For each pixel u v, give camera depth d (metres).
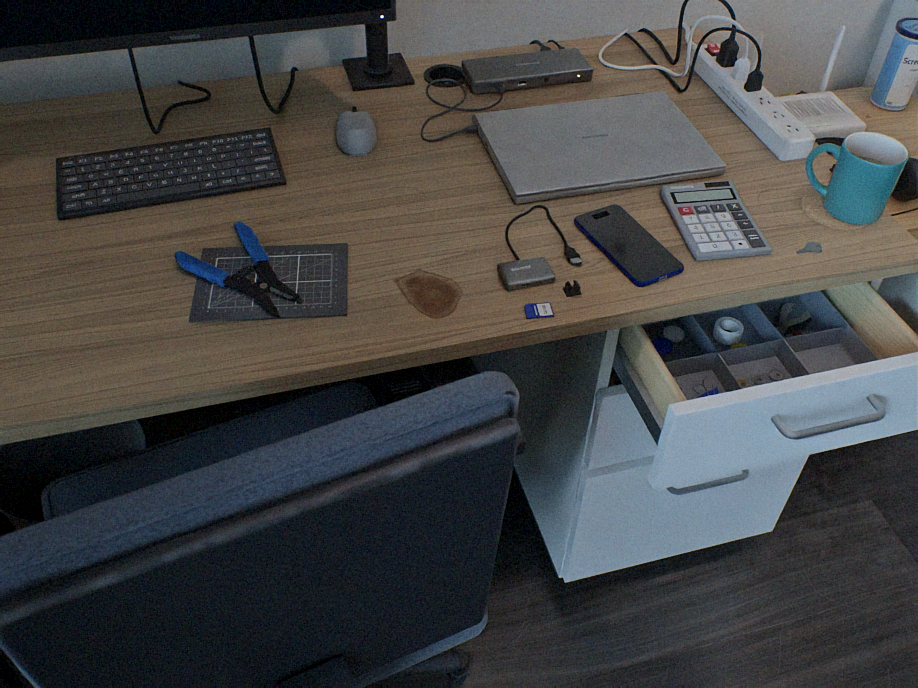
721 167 1.233
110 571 0.571
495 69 1.400
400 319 1.022
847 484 1.782
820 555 1.663
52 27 1.047
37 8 1.028
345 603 0.747
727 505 1.495
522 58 1.429
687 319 1.237
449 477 0.668
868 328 1.191
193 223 1.142
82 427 0.927
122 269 1.075
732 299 1.077
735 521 1.544
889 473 1.804
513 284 1.055
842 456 1.833
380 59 1.393
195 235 1.125
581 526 1.408
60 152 1.252
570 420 1.332
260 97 1.372
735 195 1.191
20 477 1.518
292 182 1.212
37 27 1.043
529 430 1.566
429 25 1.529
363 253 1.106
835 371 1.030
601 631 1.545
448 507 0.704
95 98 1.359
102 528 0.575
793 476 1.489
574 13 1.590
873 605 1.592
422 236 1.133
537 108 1.330
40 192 1.183
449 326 1.016
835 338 1.226
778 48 1.768
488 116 1.311
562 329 1.029
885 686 1.486
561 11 1.580
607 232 1.134
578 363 1.251
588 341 1.196
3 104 1.340
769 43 1.753
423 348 0.990
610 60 1.483
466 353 1.012
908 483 1.787
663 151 1.253
